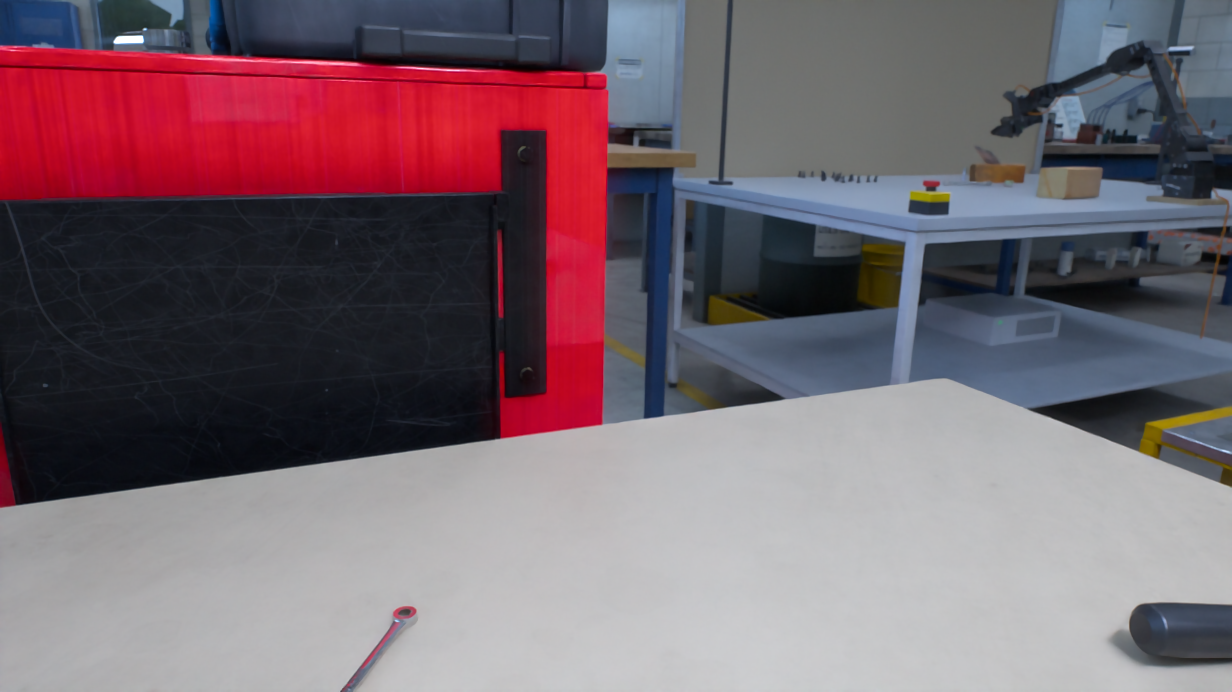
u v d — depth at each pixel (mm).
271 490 566
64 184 601
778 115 3140
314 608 435
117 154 610
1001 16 3493
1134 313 4645
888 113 3362
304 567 473
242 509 539
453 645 407
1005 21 3509
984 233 2096
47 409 603
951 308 3149
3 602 433
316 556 485
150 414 633
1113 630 433
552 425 815
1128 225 2331
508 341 770
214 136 633
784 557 496
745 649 410
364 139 679
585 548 501
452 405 733
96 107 598
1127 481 614
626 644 411
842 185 2879
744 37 2998
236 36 724
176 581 456
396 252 680
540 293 771
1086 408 3074
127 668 385
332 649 402
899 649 413
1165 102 2588
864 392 799
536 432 810
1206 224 2487
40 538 497
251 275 638
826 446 665
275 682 378
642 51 6390
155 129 616
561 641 413
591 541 509
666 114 6602
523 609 438
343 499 556
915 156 3477
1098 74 2844
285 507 543
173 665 388
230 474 668
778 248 3776
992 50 3517
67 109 591
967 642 420
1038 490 595
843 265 3727
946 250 4759
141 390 626
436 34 671
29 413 599
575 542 508
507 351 772
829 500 572
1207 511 569
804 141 3219
